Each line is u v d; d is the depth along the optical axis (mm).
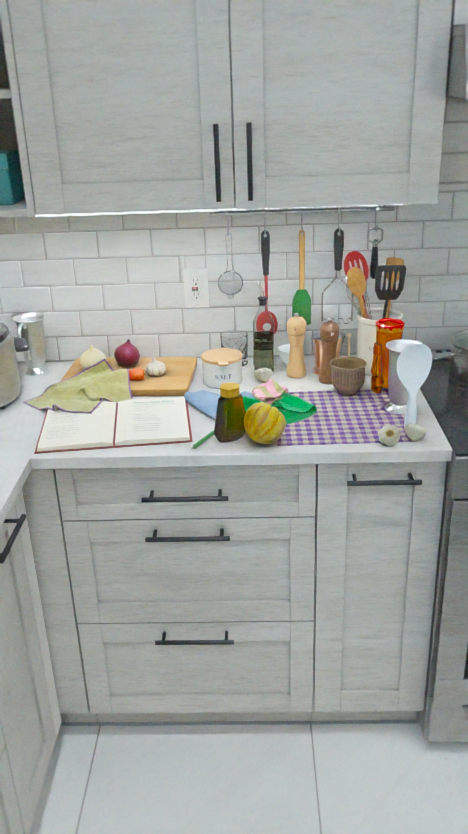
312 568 1887
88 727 2203
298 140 1749
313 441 1770
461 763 2045
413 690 2041
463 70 1561
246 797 1974
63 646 2008
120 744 2144
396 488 1798
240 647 2005
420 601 1920
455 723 2019
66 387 2061
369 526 1842
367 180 1774
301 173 1779
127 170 1785
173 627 1974
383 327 1936
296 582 1906
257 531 1847
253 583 1920
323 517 1826
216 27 1650
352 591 1923
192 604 1942
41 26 1658
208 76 1691
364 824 1891
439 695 1968
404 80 1691
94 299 2243
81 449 1771
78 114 1737
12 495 1615
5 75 1987
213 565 1900
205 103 1714
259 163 1764
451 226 2130
